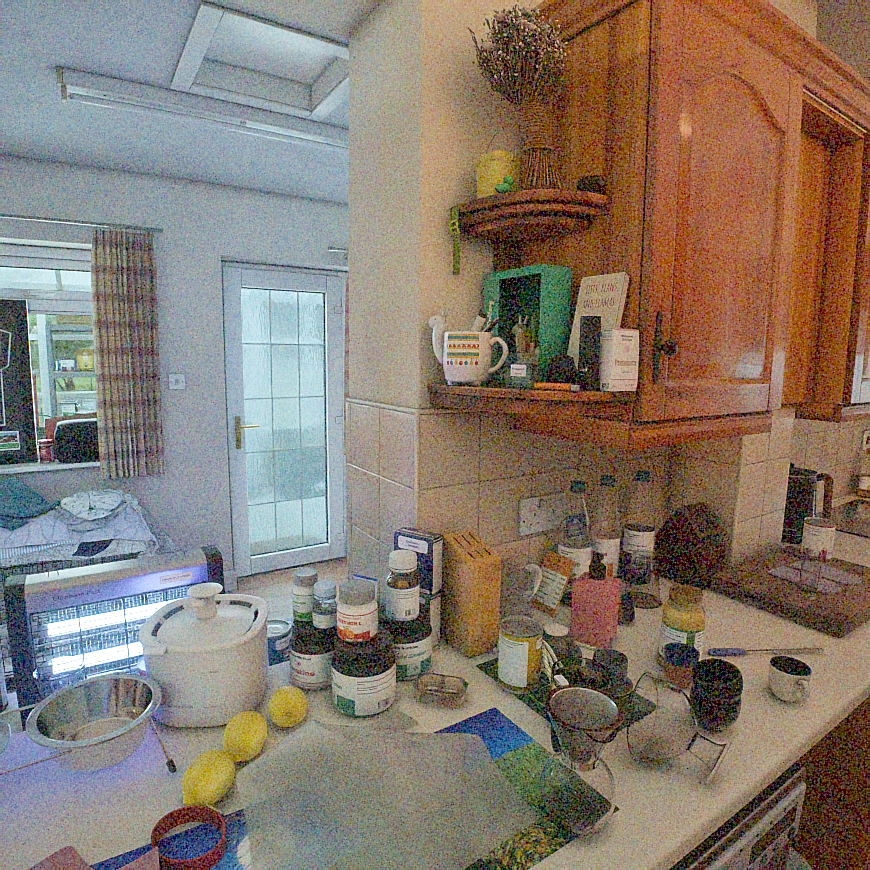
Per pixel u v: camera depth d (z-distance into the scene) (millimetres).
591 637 1099
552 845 638
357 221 1268
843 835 1287
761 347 1151
